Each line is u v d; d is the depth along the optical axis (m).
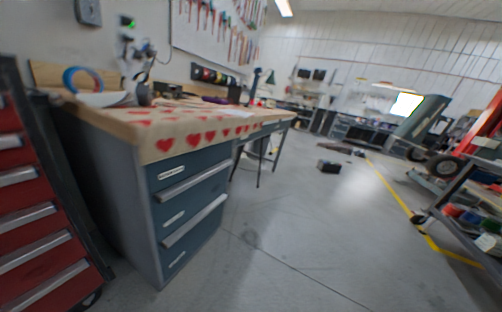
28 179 0.300
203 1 0.891
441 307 0.799
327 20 4.660
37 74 0.496
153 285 0.700
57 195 0.356
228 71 1.458
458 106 3.939
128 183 0.396
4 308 0.309
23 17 0.424
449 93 3.946
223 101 0.954
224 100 0.964
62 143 0.609
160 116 0.370
